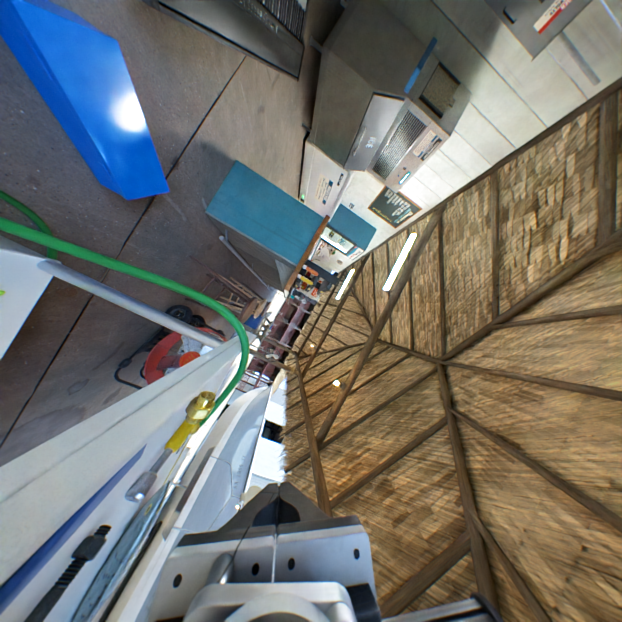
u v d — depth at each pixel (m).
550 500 0.974
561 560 0.830
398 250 3.764
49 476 0.081
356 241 3.287
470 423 1.634
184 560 0.052
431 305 3.019
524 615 0.851
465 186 2.076
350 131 1.505
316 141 1.742
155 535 2.187
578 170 1.420
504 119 1.413
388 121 1.376
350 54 1.146
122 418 0.123
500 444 1.284
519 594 0.898
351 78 1.193
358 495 1.766
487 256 2.126
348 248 3.907
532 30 1.001
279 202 1.181
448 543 1.223
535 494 1.045
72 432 0.101
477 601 0.054
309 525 0.065
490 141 1.569
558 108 1.243
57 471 0.084
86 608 0.270
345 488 1.874
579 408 1.046
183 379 0.193
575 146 1.423
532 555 0.925
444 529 1.293
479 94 1.361
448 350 2.758
